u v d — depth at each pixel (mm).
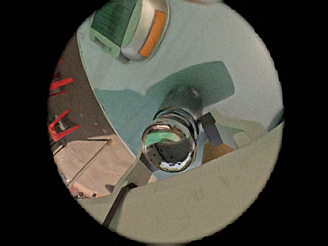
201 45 99
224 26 85
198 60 106
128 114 172
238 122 52
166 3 87
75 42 988
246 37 82
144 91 143
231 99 113
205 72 109
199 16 88
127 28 92
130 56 112
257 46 82
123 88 152
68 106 1594
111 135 1505
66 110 1588
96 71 154
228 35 87
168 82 127
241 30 81
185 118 75
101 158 2000
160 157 65
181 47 106
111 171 2128
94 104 1325
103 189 3138
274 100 96
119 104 169
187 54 107
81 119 1611
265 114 106
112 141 1543
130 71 136
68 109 1607
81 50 145
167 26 98
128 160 1664
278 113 99
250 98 105
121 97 161
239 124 50
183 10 89
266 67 87
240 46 88
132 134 192
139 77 136
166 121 63
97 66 149
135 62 129
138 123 174
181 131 59
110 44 105
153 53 113
